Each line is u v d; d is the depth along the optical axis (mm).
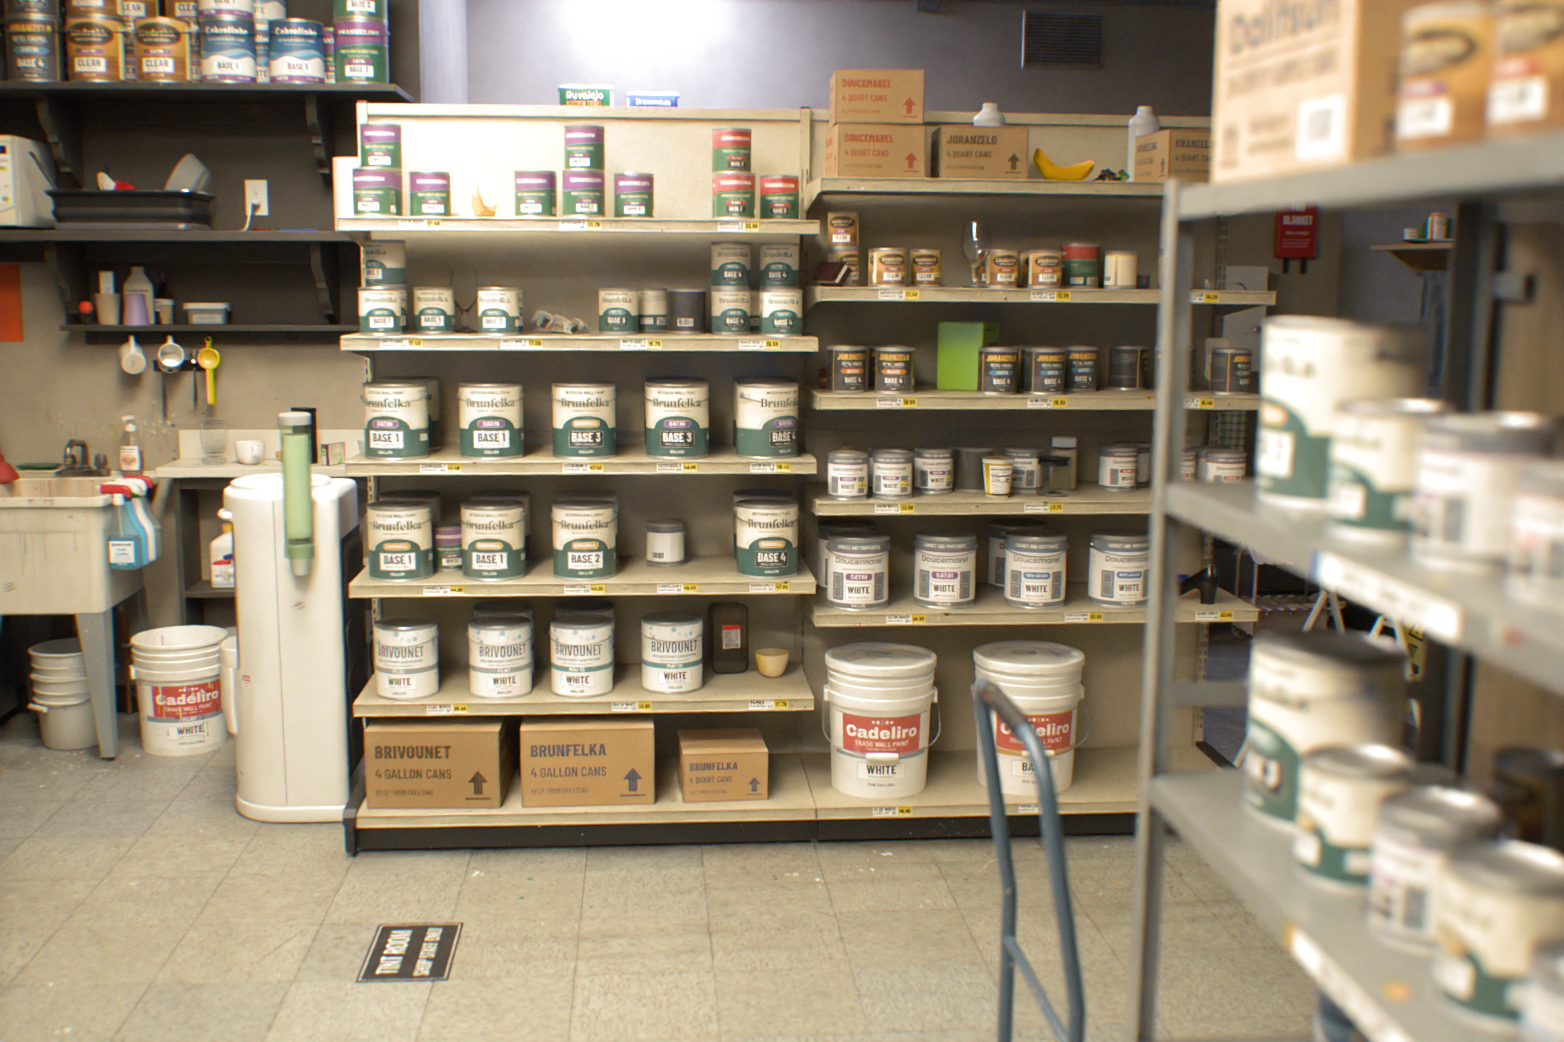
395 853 4098
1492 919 1231
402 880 3915
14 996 3249
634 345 3987
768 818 4130
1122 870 4017
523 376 4392
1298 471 1631
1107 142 4423
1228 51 1705
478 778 4084
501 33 6495
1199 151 4056
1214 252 4496
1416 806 1422
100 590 4774
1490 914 1231
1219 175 1735
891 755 4157
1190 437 4575
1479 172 1124
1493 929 1231
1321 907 1488
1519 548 1164
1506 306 1809
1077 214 4447
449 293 4088
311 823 4314
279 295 5211
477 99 6528
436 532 4188
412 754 4067
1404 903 1387
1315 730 1666
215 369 5231
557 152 4305
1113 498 4194
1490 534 1268
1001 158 4017
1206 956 3504
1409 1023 1253
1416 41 1284
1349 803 1510
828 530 4350
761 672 4368
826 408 4047
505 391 4010
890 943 3569
